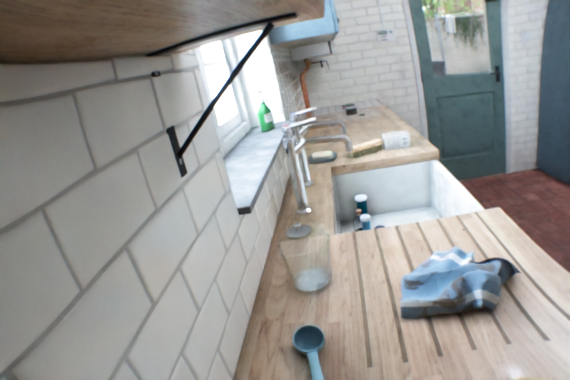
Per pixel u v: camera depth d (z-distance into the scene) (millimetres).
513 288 502
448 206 1121
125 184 312
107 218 276
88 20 158
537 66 2463
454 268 536
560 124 2329
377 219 1371
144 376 274
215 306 473
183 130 465
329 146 1638
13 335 164
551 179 2542
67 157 234
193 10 221
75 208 237
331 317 574
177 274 387
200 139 520
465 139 2829
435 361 421
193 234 447
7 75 182
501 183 2724
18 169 184
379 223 1336
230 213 607
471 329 454
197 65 543
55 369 185
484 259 600
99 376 219
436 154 1272
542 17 2318
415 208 1368
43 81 211
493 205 2419
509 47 2441
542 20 2328
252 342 553
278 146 1059
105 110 290
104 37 211
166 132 416
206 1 205
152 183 364
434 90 2704
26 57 187
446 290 510
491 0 2319
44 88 212
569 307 435
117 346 250
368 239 790
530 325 424
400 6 2465
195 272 432
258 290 696
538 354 382
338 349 498
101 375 222
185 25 271
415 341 470
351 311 576
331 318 571
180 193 429
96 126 275
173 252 385
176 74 458
